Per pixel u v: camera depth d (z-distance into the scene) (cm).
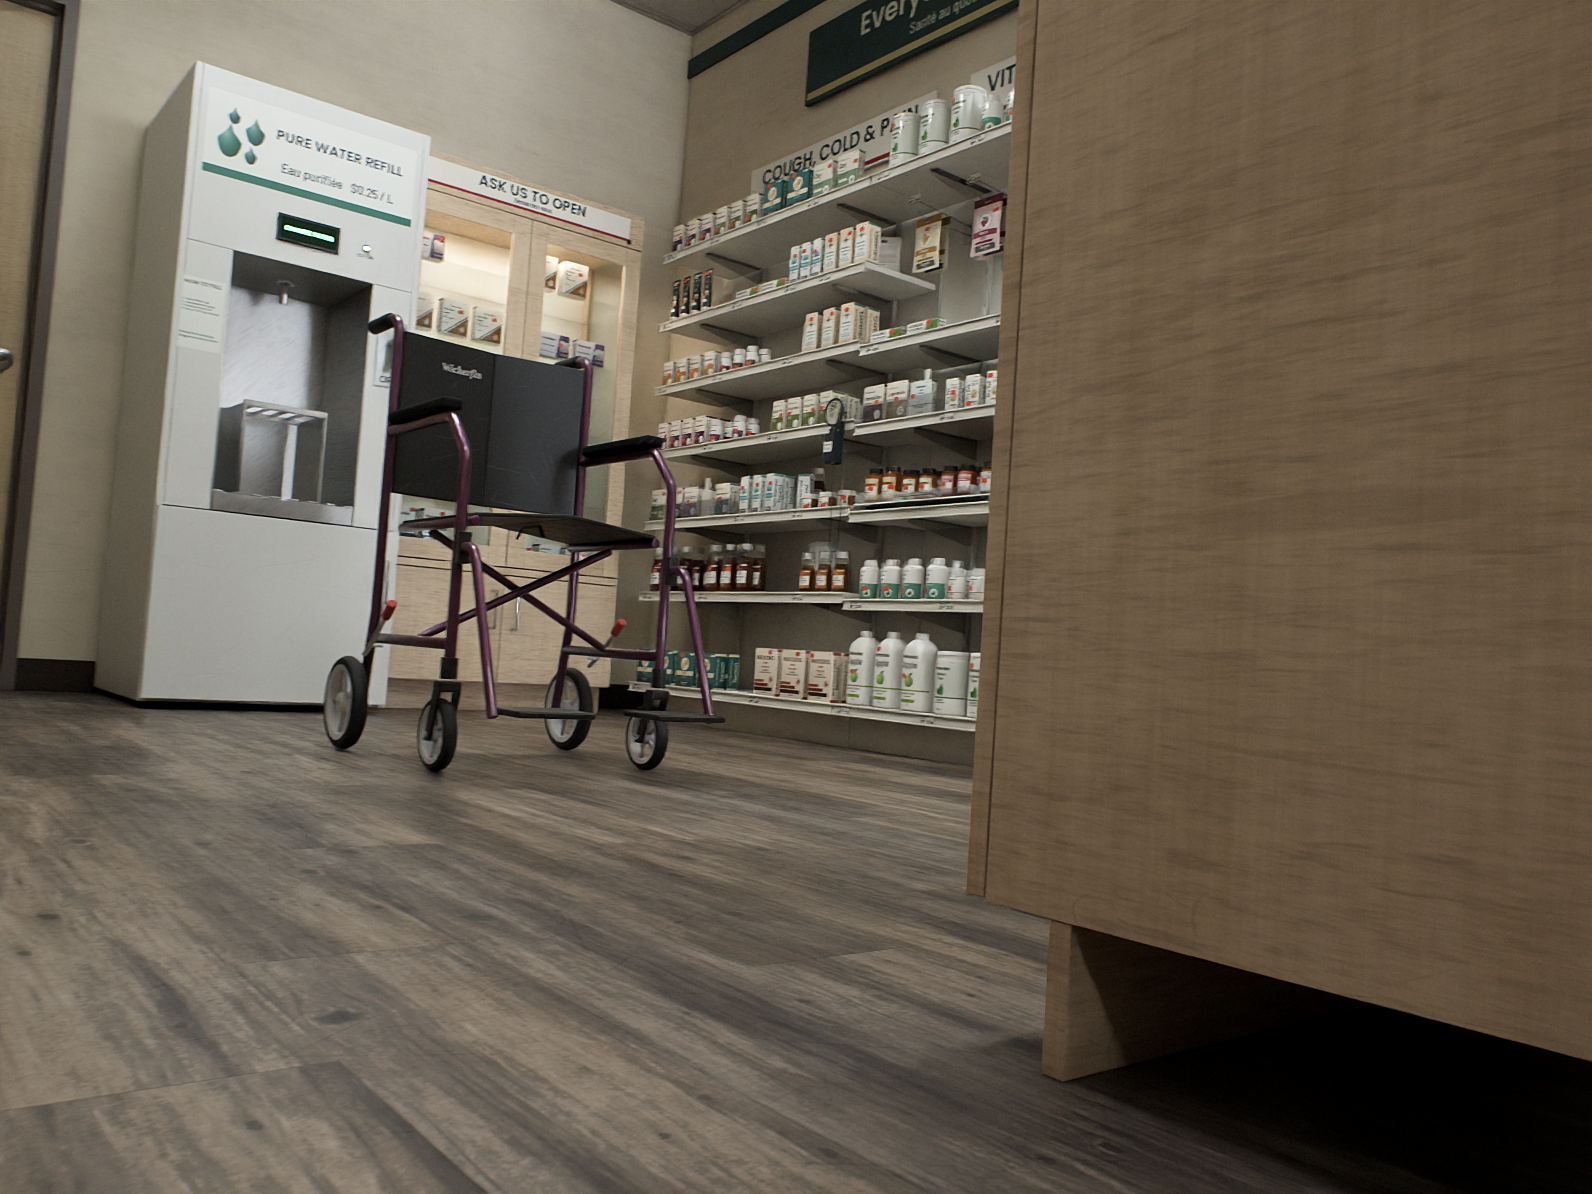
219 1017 80.5
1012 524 85.8
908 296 398.8
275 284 383.0
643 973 98.4
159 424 341.7
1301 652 68.5
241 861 133.0
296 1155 60.4
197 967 91.7
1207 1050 87.9
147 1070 70.3
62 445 380.4
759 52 484.0
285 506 359.2
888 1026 88.5
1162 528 76.2
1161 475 76.6
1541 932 58.1
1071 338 83.1
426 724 230.5
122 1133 61.6
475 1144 63.2
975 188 371.0
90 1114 63.7
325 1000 85.7
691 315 444.1
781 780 258.4
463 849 149.7
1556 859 57.9
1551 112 60.7
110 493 388.6
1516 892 59.1
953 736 335.3
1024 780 83.1
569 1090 71.6
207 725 297.7
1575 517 58.4
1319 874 66.7
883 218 402.5
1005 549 86.4
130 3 391.5
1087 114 83.6
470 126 462.5
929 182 370.4
